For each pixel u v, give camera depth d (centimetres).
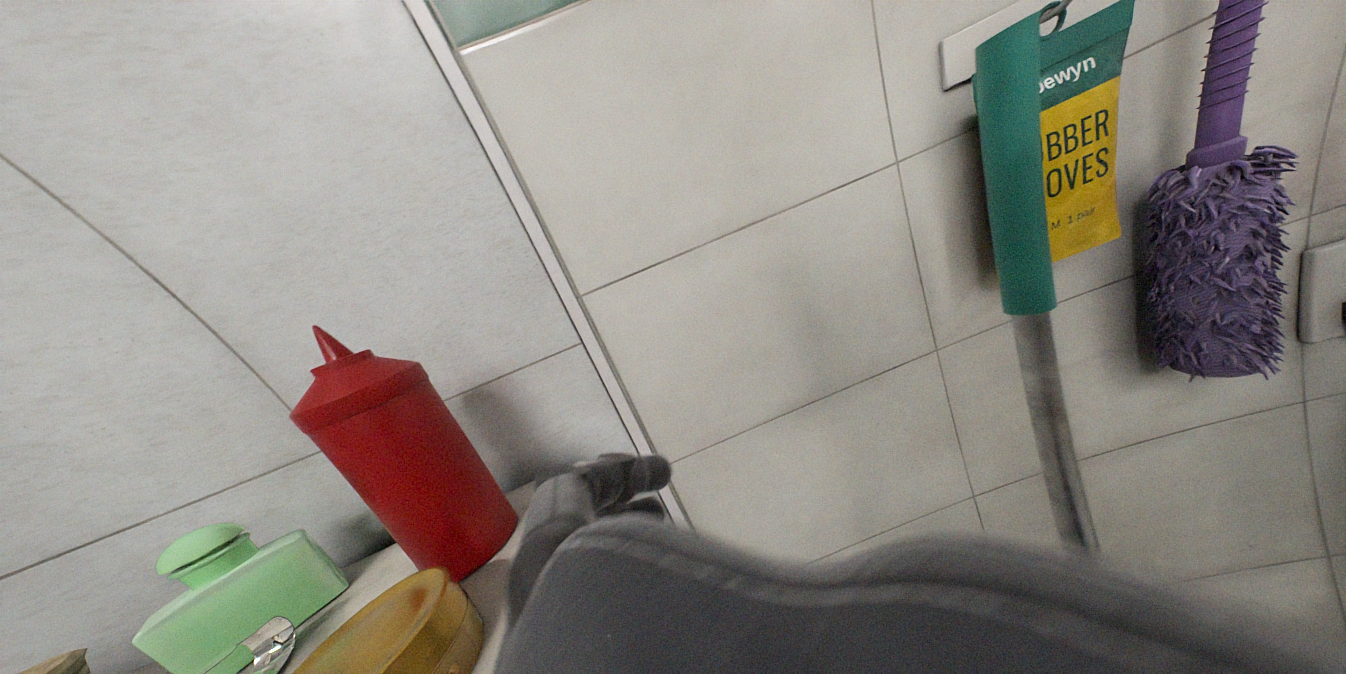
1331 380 54.9
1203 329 45.4
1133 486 56.8
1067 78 37.6
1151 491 57.2
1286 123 46.0
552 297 39.5
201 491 39.9
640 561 5.5
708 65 36.9
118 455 38.4
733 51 36.9
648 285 41.3
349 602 35.5
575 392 42.4
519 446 43.1
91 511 39.3
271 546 35.4
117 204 33.9
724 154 39.1
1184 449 55.9
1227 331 44.6
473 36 34.1
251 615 33.9
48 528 39.3
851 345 46.3
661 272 41.2
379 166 34.9
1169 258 44.8
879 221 43.0
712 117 38.1
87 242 34.4
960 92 40.7
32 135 32.7
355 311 37.5
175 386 37.4
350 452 27.4
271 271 35.9
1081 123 38.3
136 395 37.3
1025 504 55.8
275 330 37.1
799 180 40.7
